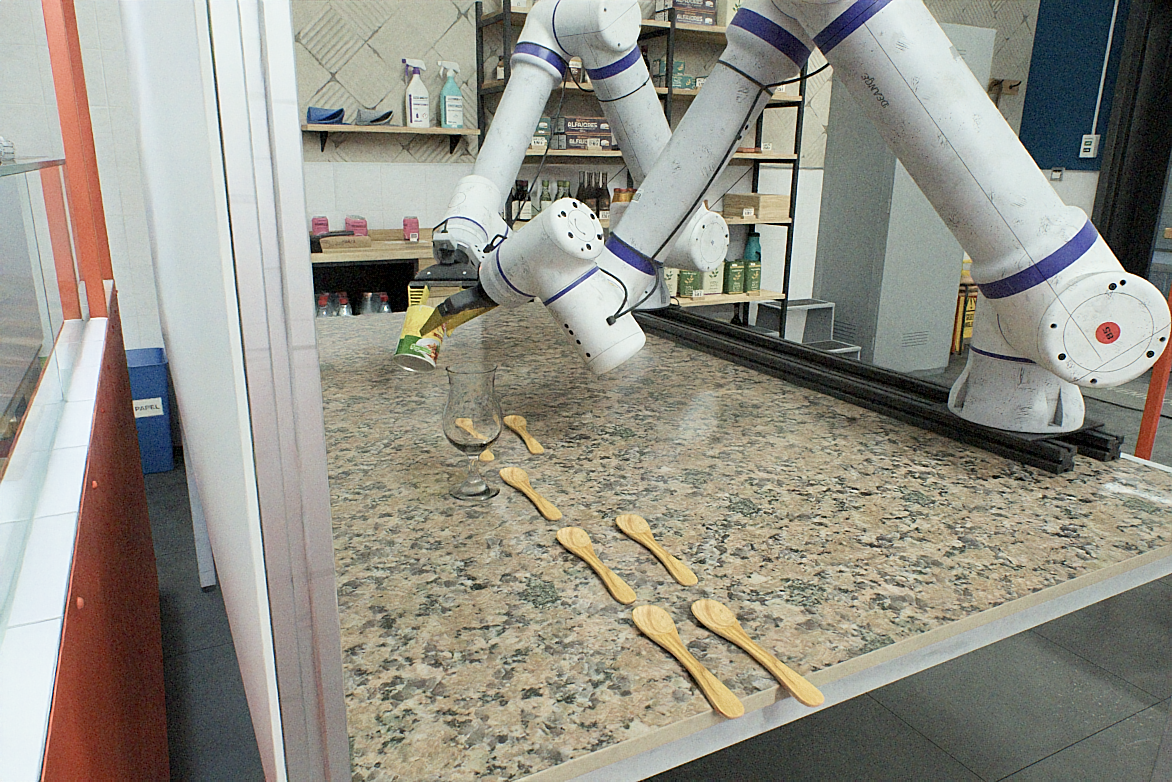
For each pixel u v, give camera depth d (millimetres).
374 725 672
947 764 1709
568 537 997
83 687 614
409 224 3467
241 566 567
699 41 4083
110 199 3139
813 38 1096
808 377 1682
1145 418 2332
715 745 728
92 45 2990
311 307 458
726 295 4295
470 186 1683
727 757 1718
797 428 1432
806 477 1211
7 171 860
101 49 3005
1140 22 4648
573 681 733
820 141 4641
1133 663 2066
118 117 3083
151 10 720
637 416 1484
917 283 4551
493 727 672
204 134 423
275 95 422
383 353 1925
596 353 1218
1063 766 1709
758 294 4294
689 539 1009
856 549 990
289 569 490
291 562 499
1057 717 1859
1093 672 2026
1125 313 1059
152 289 3283
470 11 3575
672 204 1282
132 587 1274
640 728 674
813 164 4660
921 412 1437
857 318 4607
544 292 1212
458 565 936
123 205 3163
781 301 4396
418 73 3441
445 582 899
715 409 1533
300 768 528
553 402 1561
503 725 675
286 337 464
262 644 495
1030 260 1071
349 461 1247
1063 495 1161
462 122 3574
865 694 1928
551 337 2122
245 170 424
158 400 3105
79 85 1952
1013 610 885
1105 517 1091
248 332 445
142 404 3083
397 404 1534
